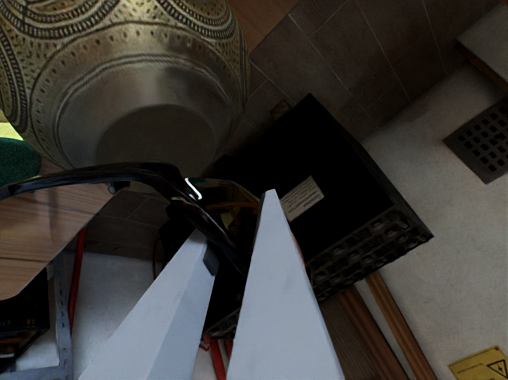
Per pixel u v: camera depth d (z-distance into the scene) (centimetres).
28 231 45.0
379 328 166.3
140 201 168.2
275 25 34.7
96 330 162.8
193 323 9.5
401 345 157.7
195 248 11.1
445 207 163.9
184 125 20.5
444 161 168.9
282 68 136.1
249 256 10.8
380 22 136.3
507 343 140.0
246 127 154.2
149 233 192.9
